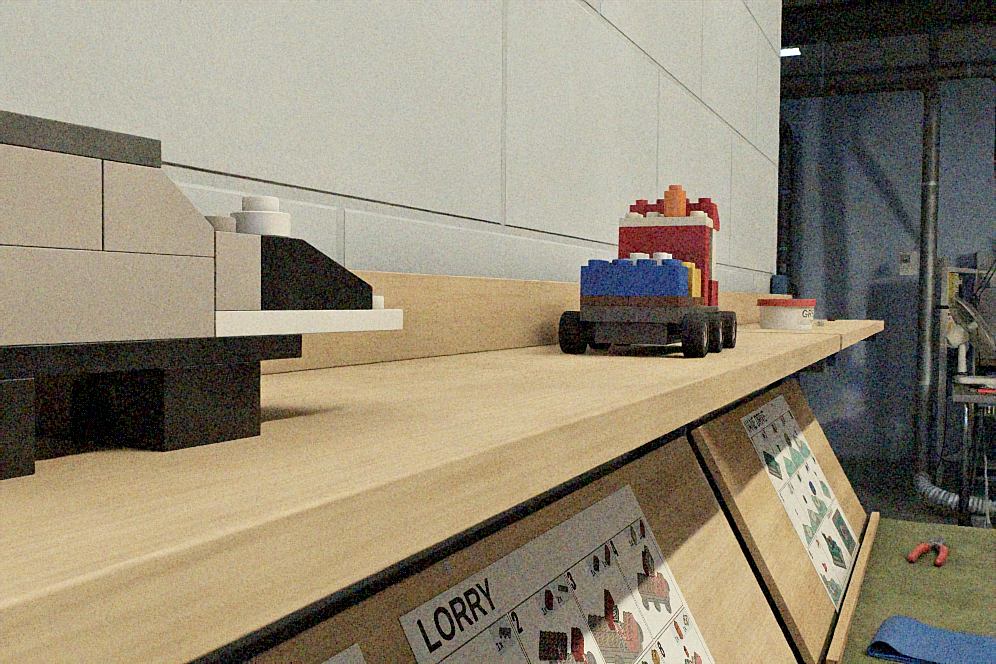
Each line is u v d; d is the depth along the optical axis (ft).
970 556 5.424
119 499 0.547
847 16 20.010
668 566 2.879
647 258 2.203
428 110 2.094
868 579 4.953
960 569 5.157
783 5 20.208
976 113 24.589
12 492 0.564
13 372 0.605
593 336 2.064
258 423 0.802
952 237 24.907
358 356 1.655
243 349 0.784
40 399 0.781
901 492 21.531
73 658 0.394
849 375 26.063
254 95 1.564
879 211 25.623
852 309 25.980
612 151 3.272
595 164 3.114
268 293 0.808
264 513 0.516
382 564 0.614
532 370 1.573
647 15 3.615
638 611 2.542
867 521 6.267
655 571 2.774
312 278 0.858
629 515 2.807
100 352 0.662
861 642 4.034
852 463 25.347
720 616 3.064
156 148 0.700
